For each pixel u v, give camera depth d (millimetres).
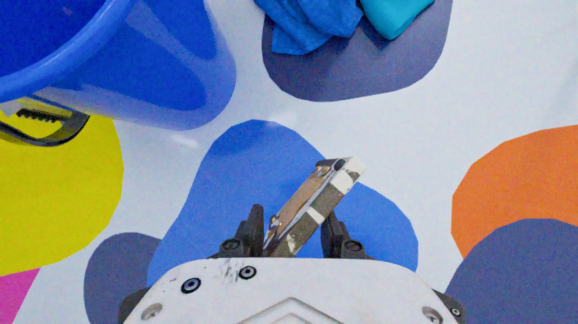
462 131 383
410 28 399
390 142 387
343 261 82
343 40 403
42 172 411
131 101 227
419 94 390
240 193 392
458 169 379
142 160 404
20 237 404
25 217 406
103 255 395
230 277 74
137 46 178
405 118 388
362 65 398
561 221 366
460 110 385
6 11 250
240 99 404
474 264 367
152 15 175
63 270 397
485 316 361
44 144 239
